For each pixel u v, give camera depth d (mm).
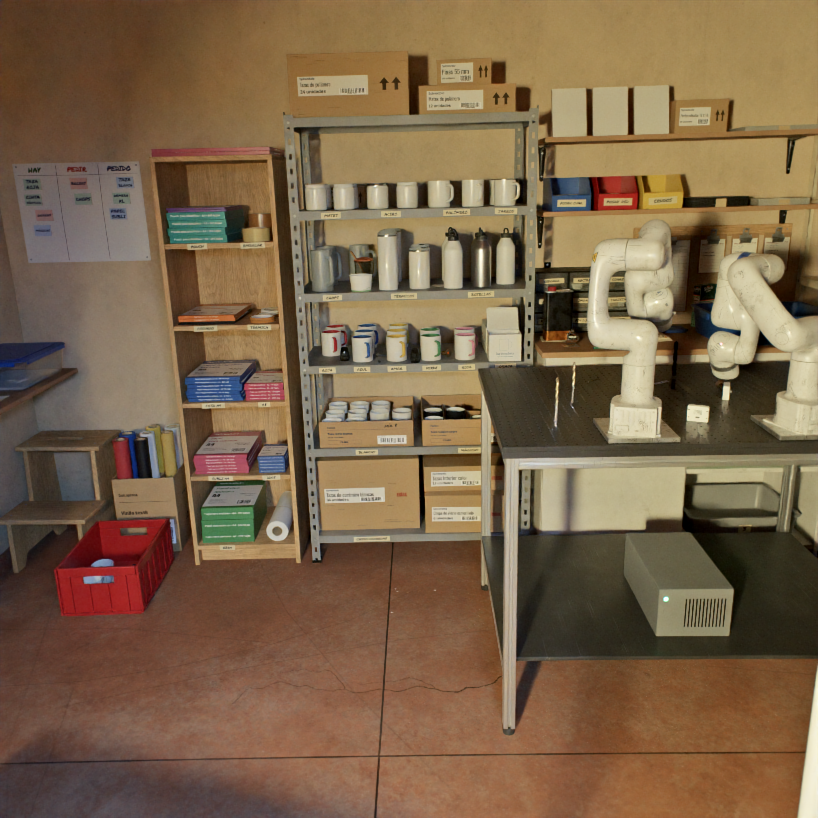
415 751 2131
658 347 2862
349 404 3409
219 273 3265
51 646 2671
